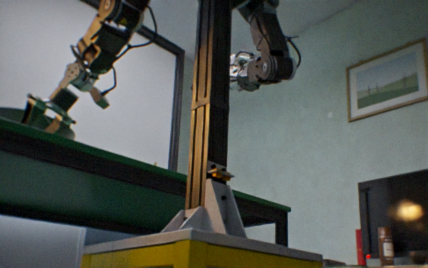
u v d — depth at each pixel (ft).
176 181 3.781
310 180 8.905
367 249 7.005
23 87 5.518
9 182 4.016
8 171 3.670
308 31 9.995
